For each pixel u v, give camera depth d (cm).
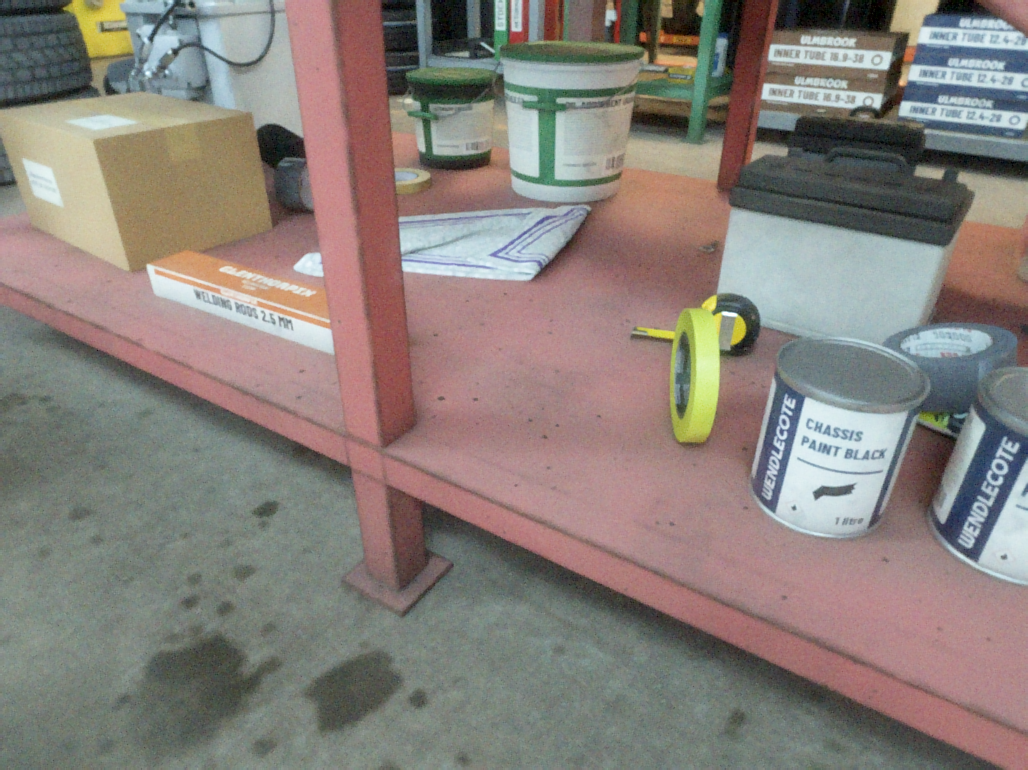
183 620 73.5
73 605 75.1
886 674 45.7
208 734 62.6
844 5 286.1
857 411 49.6
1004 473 49.1
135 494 90.9
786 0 298.1
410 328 87.7
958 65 226.7
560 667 68.9
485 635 72.1
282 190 123.5
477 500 61.3
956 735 44.7
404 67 360.4
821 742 62.2
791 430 53.5
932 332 71.3
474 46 336.6
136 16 218.5
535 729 63.2
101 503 89.4
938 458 65.0
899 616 49.2
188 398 111.0
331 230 56.5
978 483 51.1
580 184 132.0
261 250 111.3
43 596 76.1
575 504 59.3
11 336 129.3
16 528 85.3
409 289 98.2
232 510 88.4
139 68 207.2
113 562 80.6
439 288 98.5
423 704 65.3
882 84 242.4
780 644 49.5
